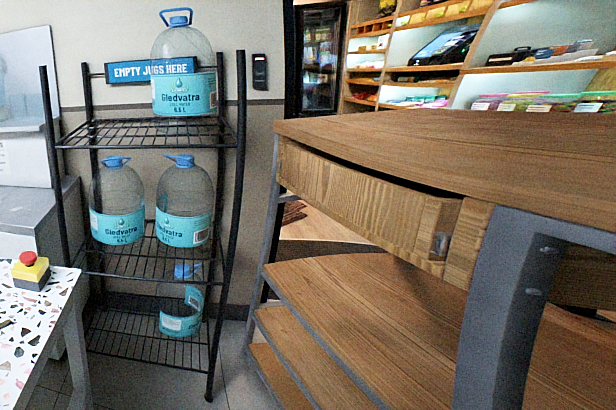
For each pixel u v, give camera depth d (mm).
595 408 535
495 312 375
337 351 580
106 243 943
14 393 387
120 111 1116
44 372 1034
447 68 2238
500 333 377
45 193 1096
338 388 676
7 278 686
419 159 421
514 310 366
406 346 586
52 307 578
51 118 799
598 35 1978
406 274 753
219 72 927
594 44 1989
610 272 367
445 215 394
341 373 704
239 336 1061
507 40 2056
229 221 1061
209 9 910
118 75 1059
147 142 1108
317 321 639
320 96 3896
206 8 913
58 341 1000
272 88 896
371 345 585
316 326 628
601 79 2002
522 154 419
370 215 478
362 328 617
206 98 745
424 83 2381
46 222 936
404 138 520
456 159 413
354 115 744
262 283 898
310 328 646
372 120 673
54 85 1168
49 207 979
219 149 990
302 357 742
